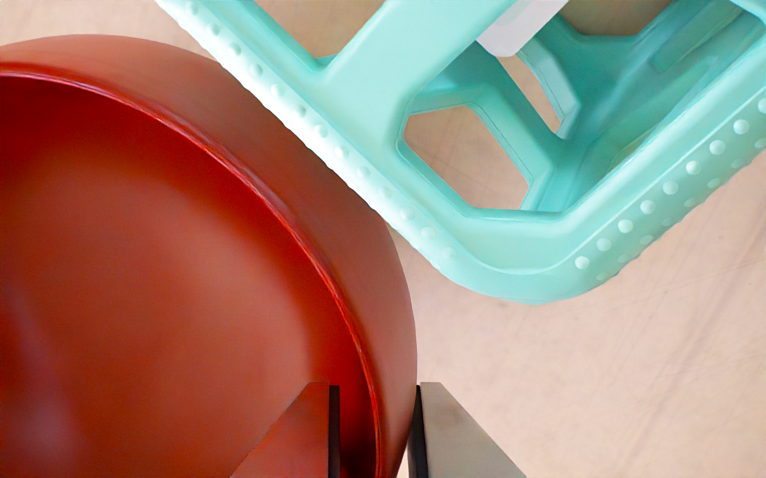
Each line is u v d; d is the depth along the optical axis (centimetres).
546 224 14.2
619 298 24.1
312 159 19.3
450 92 17.3
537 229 14.1
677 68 17.7
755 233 22.7
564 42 21.5
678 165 13.2
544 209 16.6
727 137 12.9
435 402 21.8
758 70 12.5
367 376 18.6
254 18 14.2
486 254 14.4
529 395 25.7
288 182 18.3
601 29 21.9
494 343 25.4
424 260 25.1
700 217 22.9
